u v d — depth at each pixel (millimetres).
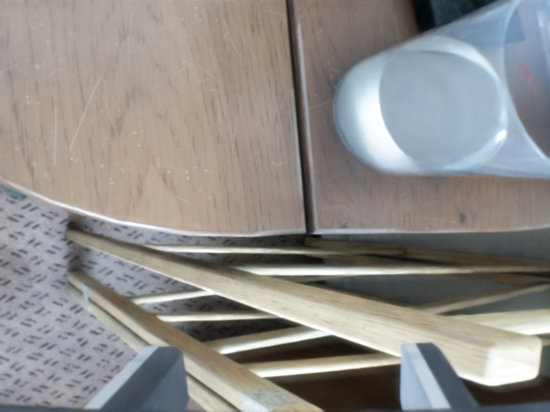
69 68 304
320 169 370
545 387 705
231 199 345
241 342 510
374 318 251
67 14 303
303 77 366
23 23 293
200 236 1119
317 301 292
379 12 391
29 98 296
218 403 407
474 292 888
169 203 329
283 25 359
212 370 418
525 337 202
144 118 322
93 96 310
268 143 355
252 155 350
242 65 347
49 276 997
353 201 381
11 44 291
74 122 306
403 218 399
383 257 997
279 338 524
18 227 975
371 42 388
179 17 330
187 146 333
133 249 605
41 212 992
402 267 584
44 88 299
